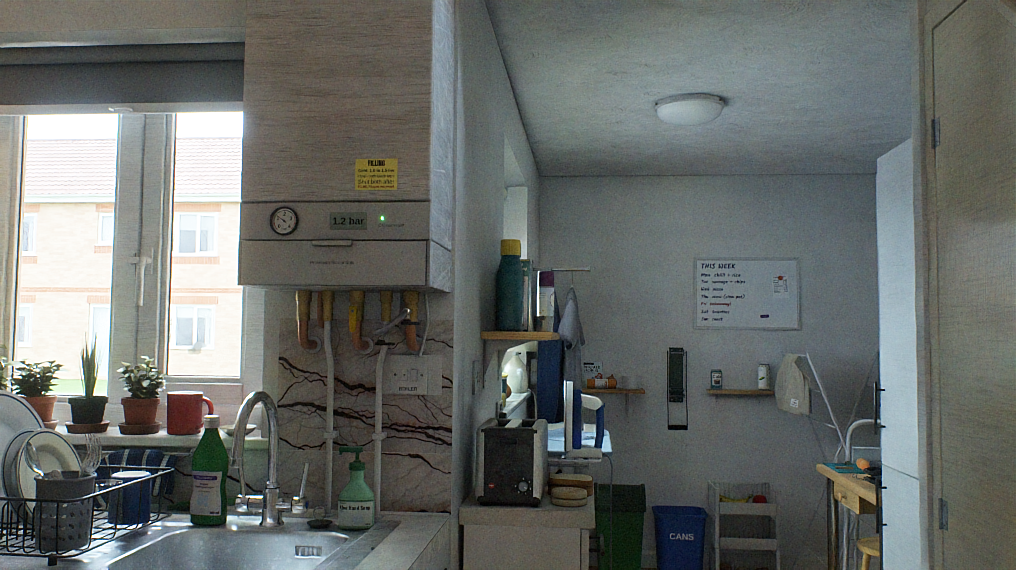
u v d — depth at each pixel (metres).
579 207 5.003
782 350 4.725
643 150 4.300
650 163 4.622
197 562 1.735
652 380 4.900
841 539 4.746
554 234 5.007
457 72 1.936
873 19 2.508
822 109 3.502
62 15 2.038
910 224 2.754
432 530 1.734
